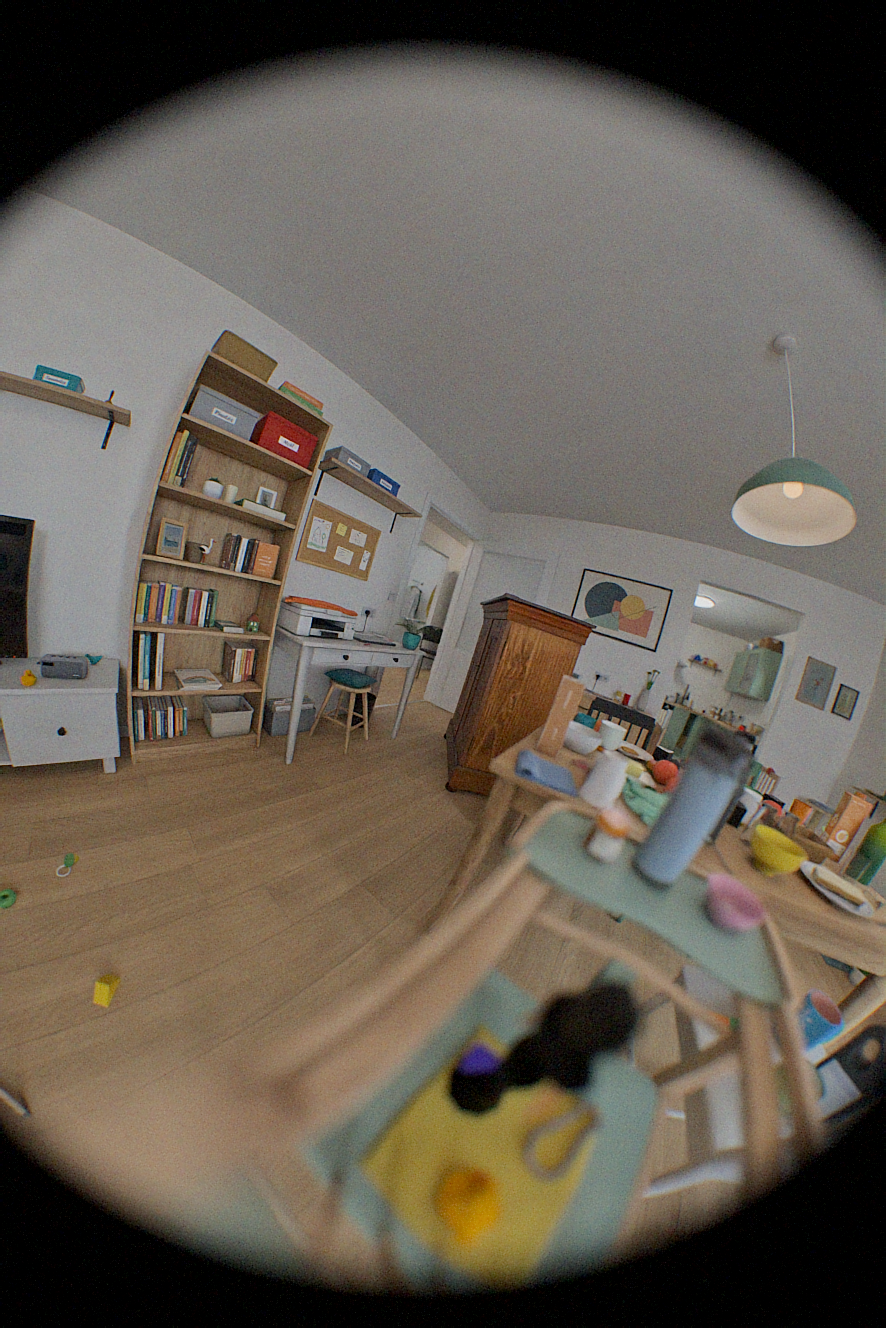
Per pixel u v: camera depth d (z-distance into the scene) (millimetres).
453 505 2722
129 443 798
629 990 108
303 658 1433
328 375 1335
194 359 811
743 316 353
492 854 1302
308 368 1230
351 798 1464
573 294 600
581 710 2329
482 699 1689
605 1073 163
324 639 1584
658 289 438
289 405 1086
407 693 2263
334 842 1130
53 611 783
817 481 332
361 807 1417
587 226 330
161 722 1182
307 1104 73
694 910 262
